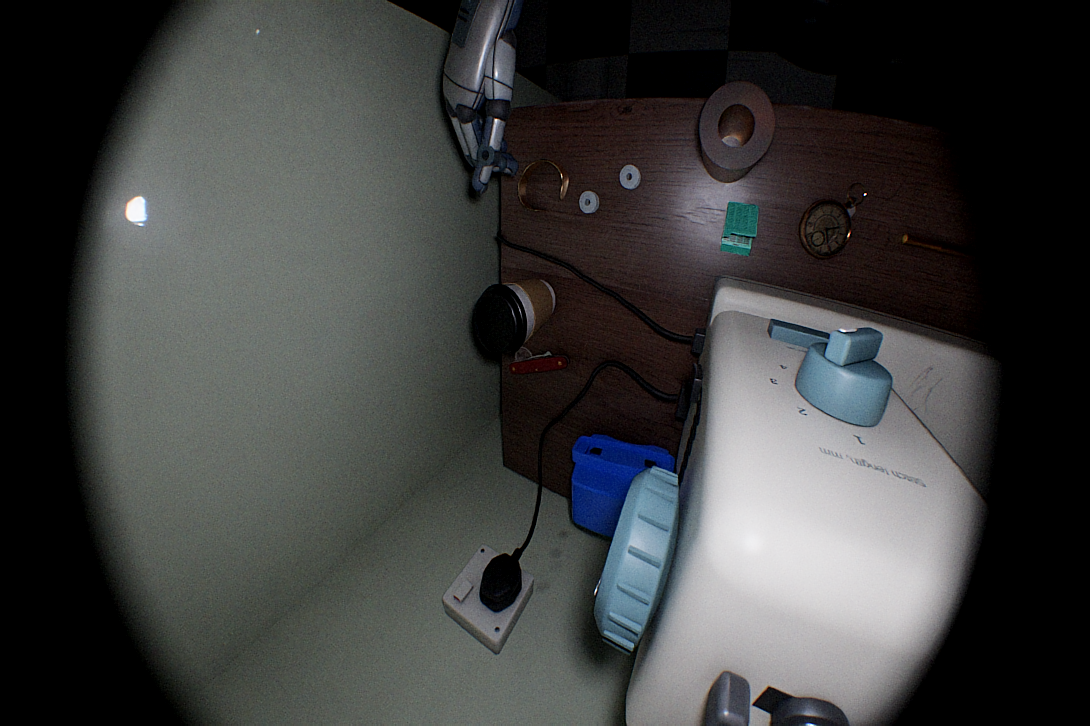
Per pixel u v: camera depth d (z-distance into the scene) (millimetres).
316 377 327
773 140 237
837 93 614
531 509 501
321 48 251
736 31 688
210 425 235
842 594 57
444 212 451
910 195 190
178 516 216
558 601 376
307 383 318
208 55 177
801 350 164
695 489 113
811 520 68
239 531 268
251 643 284
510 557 368
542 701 282
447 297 495
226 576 257
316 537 353
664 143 286
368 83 303
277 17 210
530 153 360
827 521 67
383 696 271
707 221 288
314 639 305
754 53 685
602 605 116
